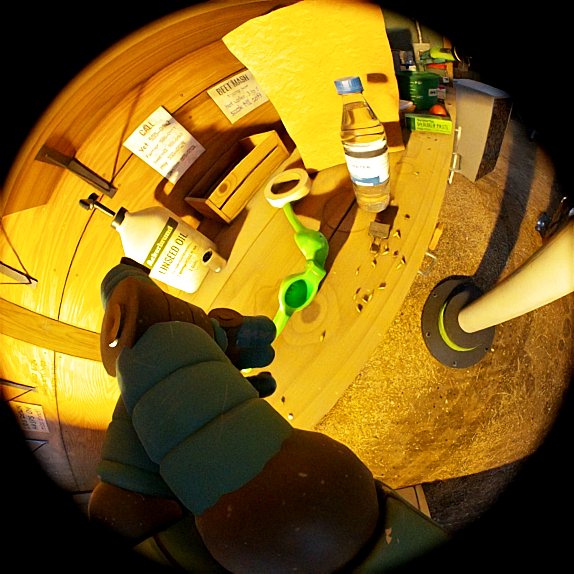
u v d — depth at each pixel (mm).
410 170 258
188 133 349
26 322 160
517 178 548
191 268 370
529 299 192
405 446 650
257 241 371
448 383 673
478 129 440
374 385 885
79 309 328
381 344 949
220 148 449
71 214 222
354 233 274
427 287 911
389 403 805
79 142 136
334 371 221
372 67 121
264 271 333
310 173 369
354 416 866
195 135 370
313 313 263
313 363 237
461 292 688
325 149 311
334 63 130
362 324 225
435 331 779
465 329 611
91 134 156
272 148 396
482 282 715
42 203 126
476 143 547
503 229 659
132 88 145
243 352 78
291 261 312
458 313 671
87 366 385
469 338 601
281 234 346
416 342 850
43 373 215
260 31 75
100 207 206
